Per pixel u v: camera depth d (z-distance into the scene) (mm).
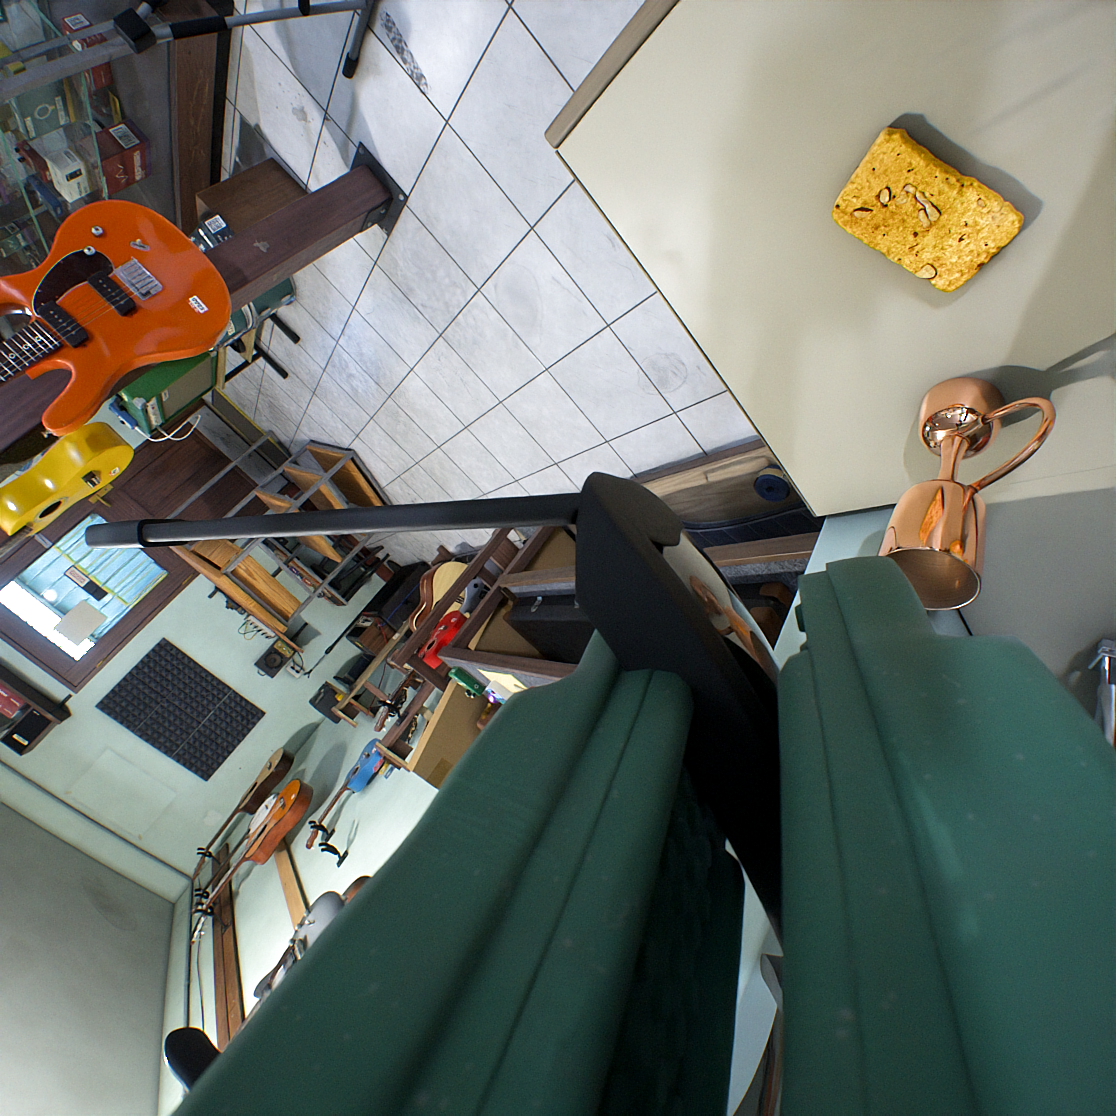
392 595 3669
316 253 1334
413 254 1547
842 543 374
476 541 2953
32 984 1849
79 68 979
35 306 822
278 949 2058
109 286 881
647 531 54
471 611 2597
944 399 265
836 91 210
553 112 1030
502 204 1259
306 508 4166
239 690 3722
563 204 1175
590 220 1170
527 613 1684
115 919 2673
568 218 1195
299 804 2637
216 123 1510
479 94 1078
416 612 3080
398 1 1006
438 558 3280
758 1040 214
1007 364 251
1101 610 317
